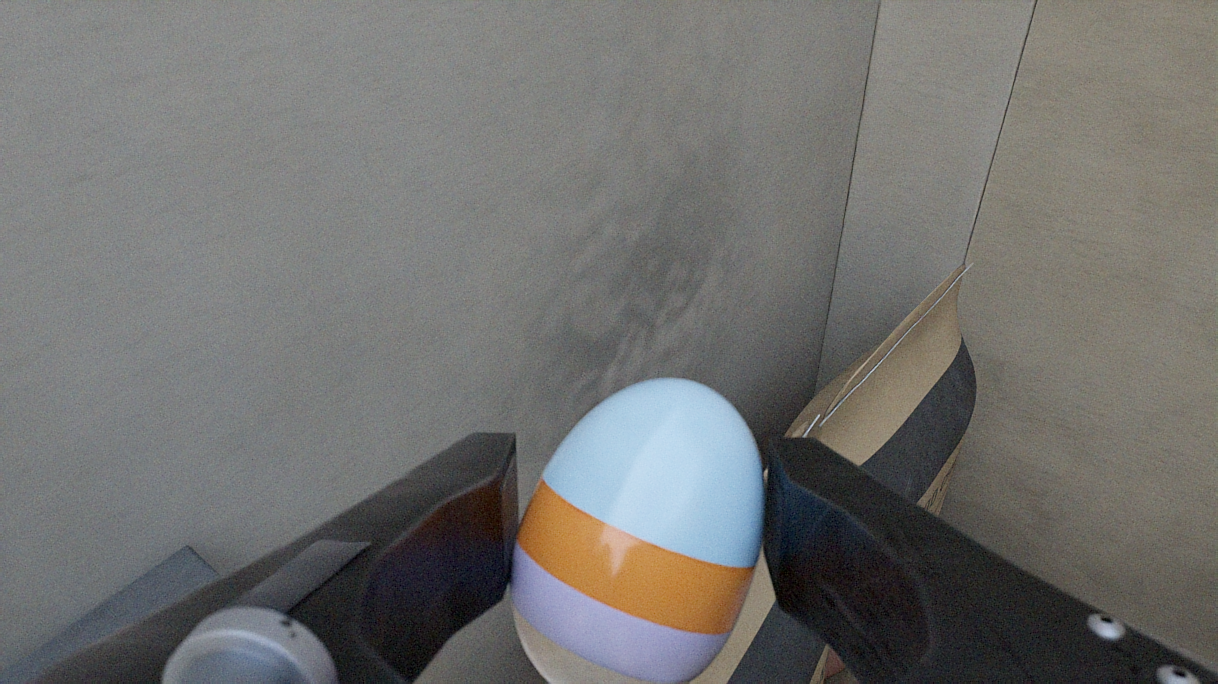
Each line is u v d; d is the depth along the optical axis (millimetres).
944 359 1009
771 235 1039
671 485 130
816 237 1186
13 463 372
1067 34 933
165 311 407
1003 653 87
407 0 459
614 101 657
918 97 1083
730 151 858
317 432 522
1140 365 1076
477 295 604
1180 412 1074
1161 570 1213
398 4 455
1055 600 97
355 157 469
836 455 142
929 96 1073
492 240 595
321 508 550
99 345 386
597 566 129
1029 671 84
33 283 352
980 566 105
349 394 533
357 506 123
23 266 346
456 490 128
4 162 326
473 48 513
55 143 339
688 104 753
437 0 476
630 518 129
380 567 108
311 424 515
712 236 897
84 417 392
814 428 922
